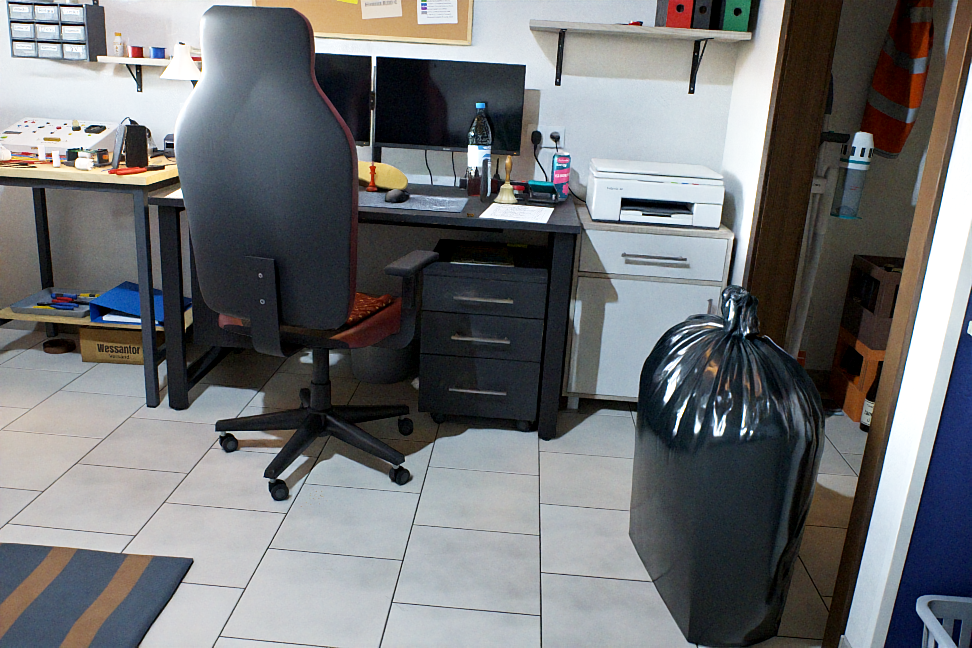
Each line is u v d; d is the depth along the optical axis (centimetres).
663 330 292.4
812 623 191.4
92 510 220.3
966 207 138.1
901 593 157.6
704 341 186.9
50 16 305.3
